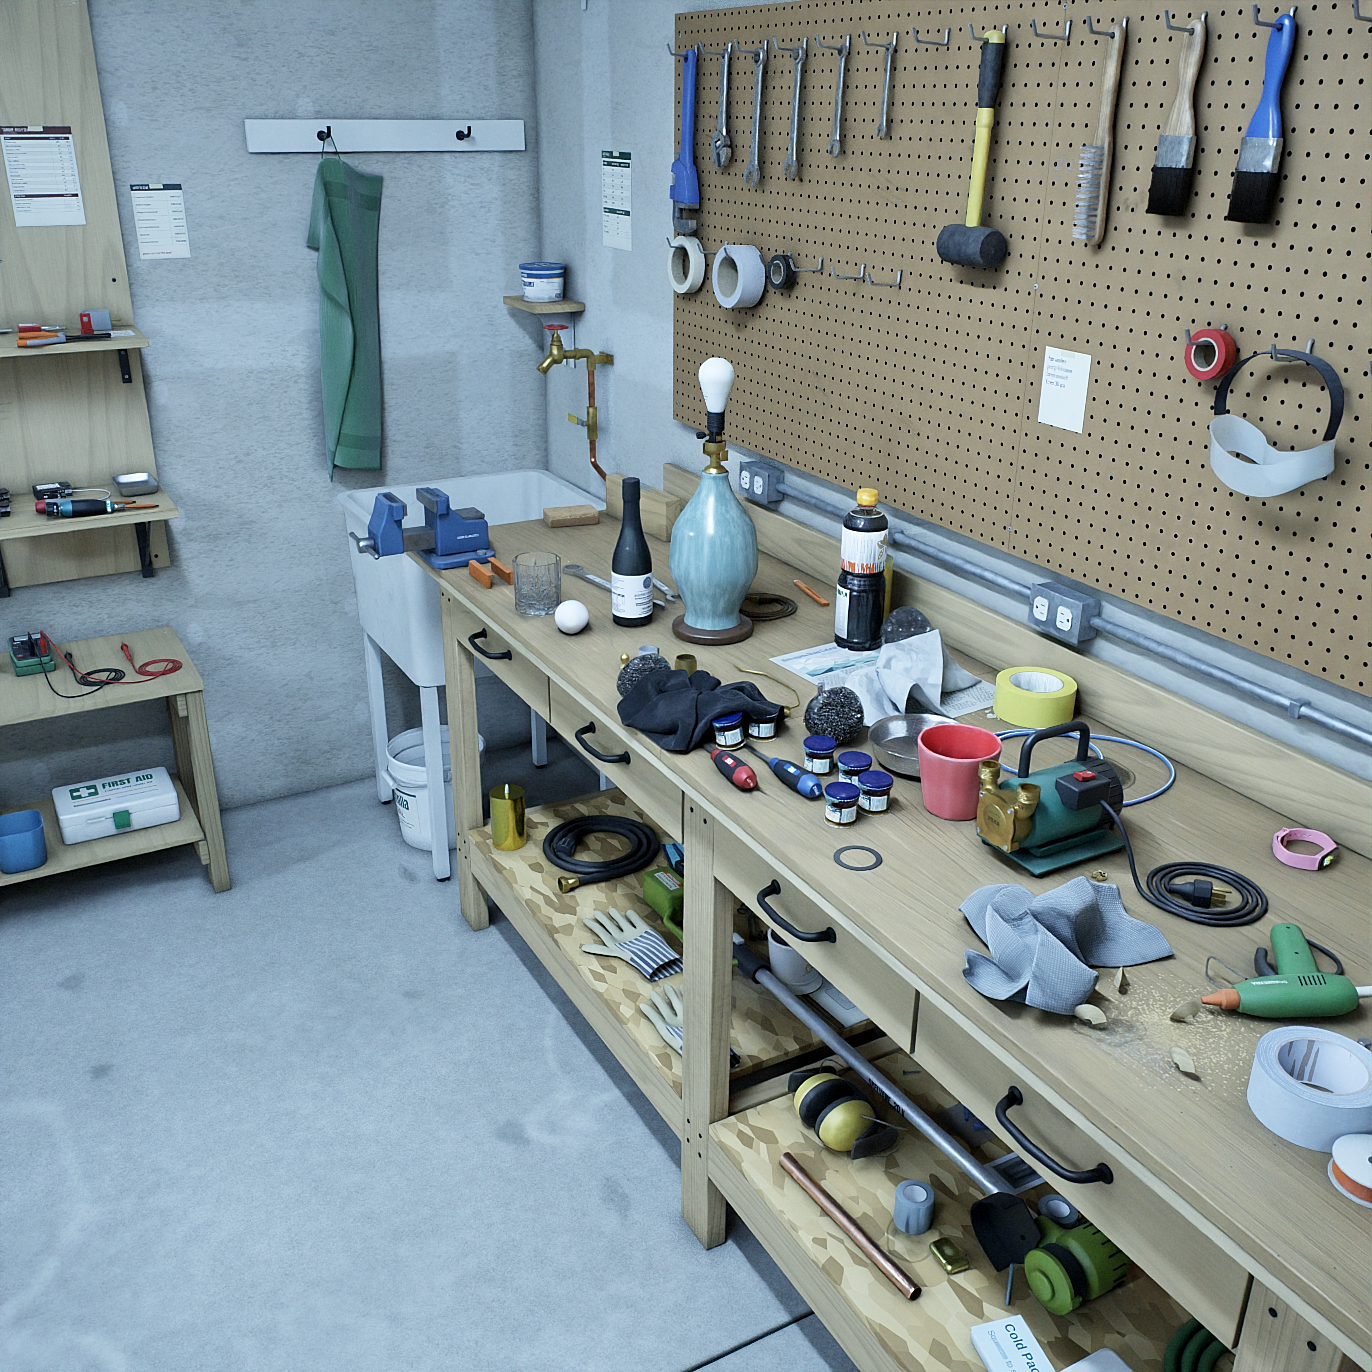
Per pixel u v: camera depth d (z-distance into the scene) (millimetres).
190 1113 2538
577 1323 2108
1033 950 1404
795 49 2317
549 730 4046
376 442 3391
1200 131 1667
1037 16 1862
